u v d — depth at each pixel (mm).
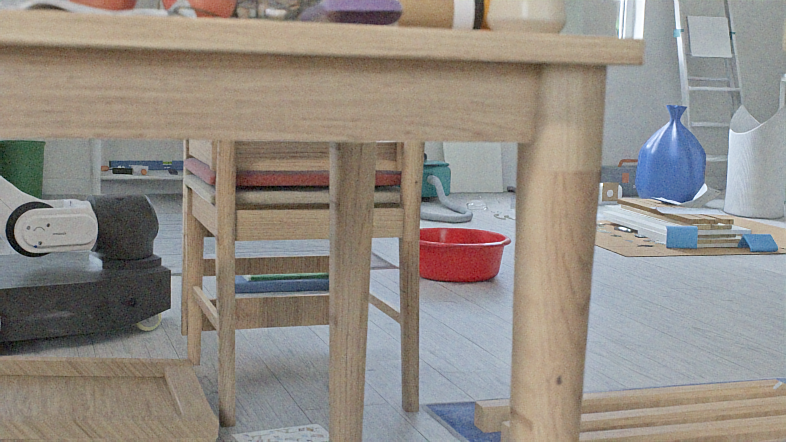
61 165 5611
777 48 6971
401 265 2243
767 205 5511
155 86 883
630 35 6739
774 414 2188
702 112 6853
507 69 984
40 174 5343
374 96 946
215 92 900
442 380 2471
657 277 3825
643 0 6614
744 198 5554
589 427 2041
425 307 3224
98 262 2823
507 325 3028
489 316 3132
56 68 856
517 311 1052
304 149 2184
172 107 890
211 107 901
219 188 2073
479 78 976
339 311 1671
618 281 3728
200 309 2510
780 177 5503
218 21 842
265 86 913
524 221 1031
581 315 1026
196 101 896
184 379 2171
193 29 837
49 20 801
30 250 2669
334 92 934
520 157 1035
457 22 1089
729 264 4141
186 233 2489
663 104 6751
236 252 4037
